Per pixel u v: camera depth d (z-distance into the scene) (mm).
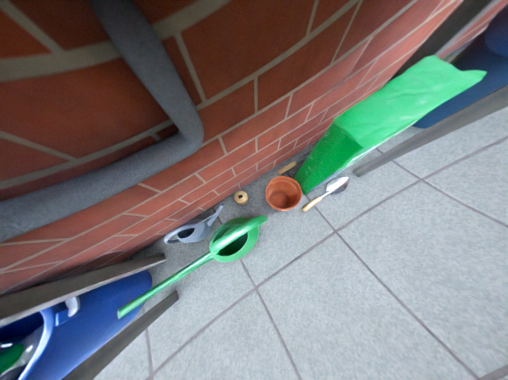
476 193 576
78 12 133
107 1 121
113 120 187
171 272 573
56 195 196
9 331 469
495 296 494
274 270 542
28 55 139
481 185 583
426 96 300
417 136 418
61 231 304
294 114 394
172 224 566
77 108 168
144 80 140
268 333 489
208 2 158
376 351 465
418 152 638
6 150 178
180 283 558
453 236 539
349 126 300
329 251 546
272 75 255
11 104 155
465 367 459
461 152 623
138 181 223
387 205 582
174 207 455
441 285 502
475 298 493
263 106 301
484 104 341
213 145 314
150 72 134
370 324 480
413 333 473
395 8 322
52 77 149
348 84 434
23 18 130
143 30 127
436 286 501
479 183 585
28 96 154
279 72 259
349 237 556
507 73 501
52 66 145
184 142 213
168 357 501
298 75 290
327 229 571
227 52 192
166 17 150
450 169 607
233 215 623
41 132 174
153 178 299
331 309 495
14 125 165
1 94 150
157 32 153
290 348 475
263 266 550
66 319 343
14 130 168
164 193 363
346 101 521
